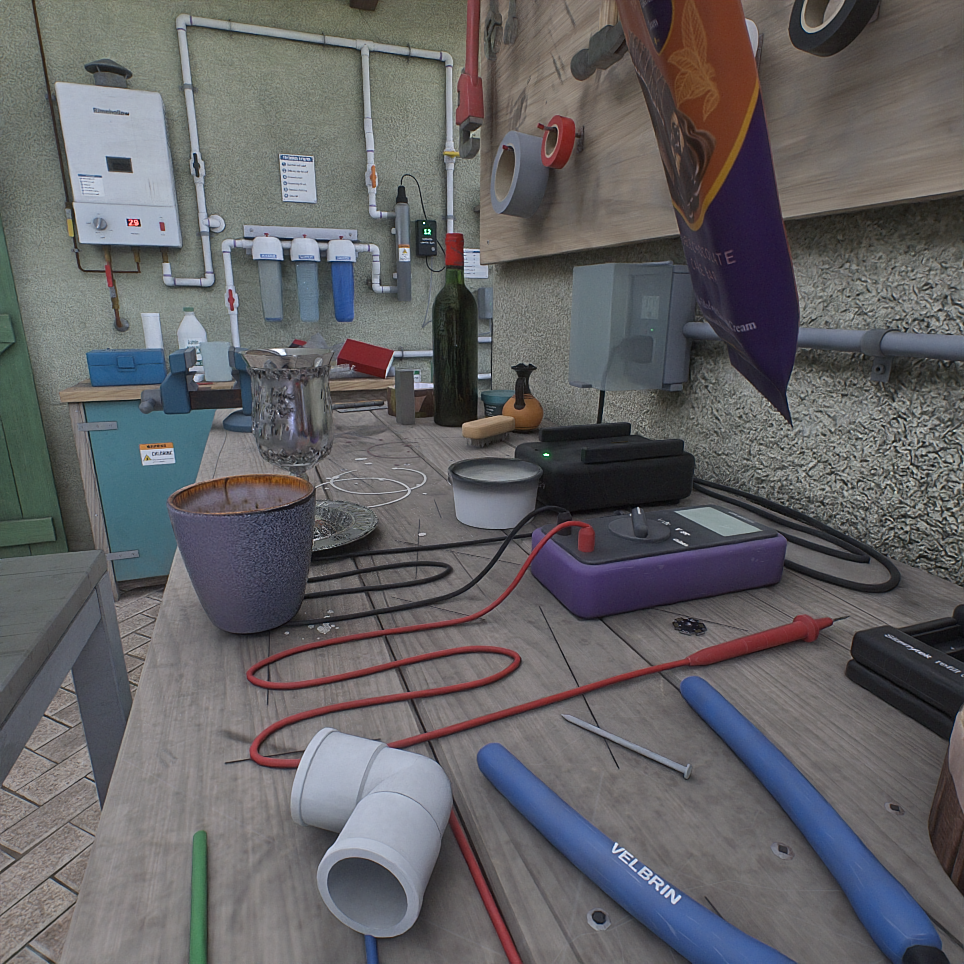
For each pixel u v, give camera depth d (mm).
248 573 348
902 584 456
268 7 2377
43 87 2215
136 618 2204
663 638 380
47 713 1700
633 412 852
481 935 201
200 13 2310
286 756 280
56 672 353
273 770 271
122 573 2307
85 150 2184
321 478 729
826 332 526
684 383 746
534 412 944
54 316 2413
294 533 358
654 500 615
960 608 356
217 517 332
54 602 369
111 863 226
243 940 199
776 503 620
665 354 701
